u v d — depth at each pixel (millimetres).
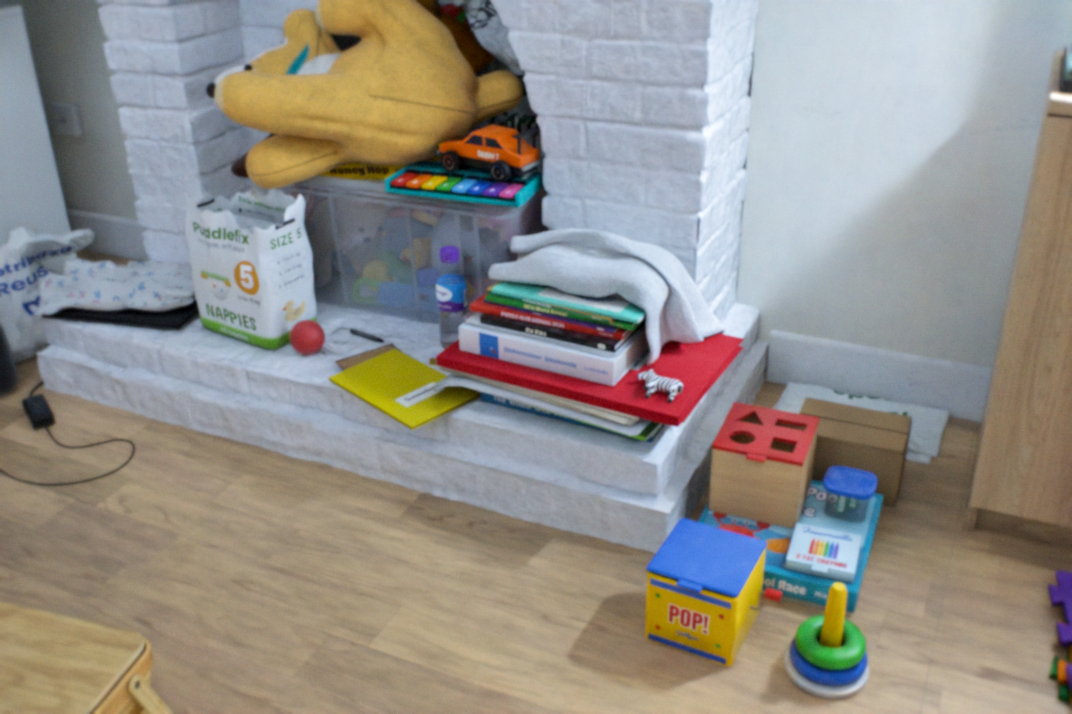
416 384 1940
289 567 1760
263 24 2354
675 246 1927
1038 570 1708
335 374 1977
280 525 1865
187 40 2255
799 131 2037
